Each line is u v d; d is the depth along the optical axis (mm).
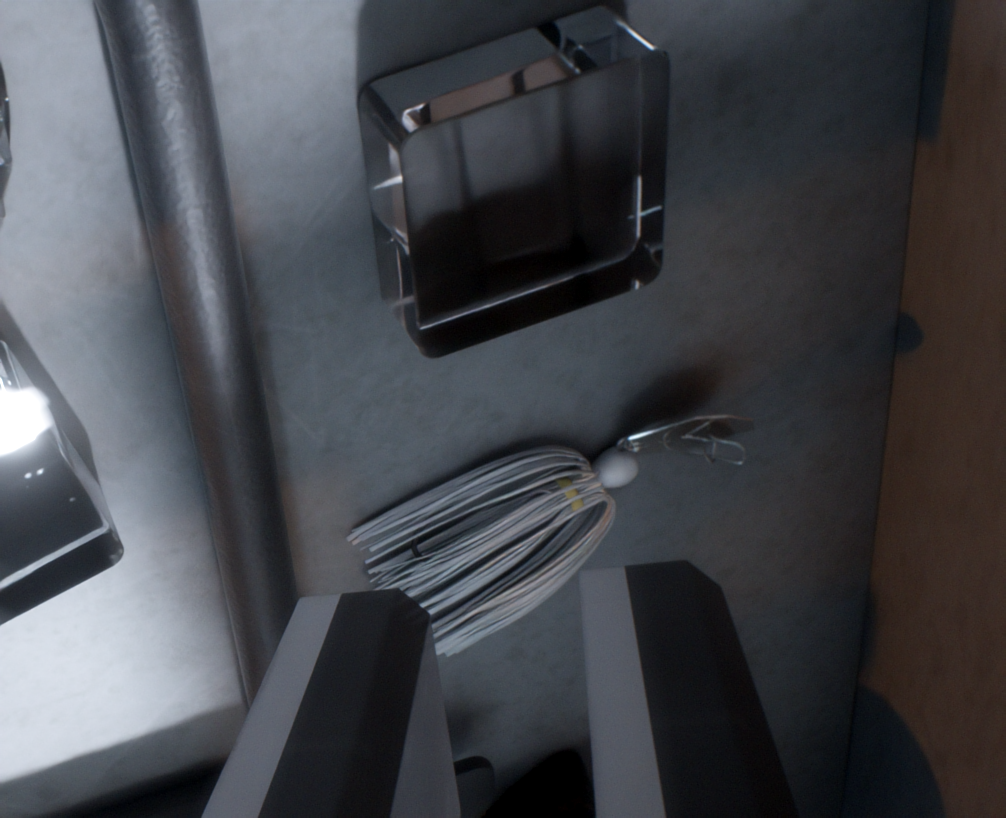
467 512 326
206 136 240
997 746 362
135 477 308
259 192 269
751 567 380
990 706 357
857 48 279
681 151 286
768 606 393
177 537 322
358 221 278
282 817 73
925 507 352
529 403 321
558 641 380
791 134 289
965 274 299
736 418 314
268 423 286
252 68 252
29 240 264
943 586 358
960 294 303
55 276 270
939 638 370
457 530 341
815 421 348
